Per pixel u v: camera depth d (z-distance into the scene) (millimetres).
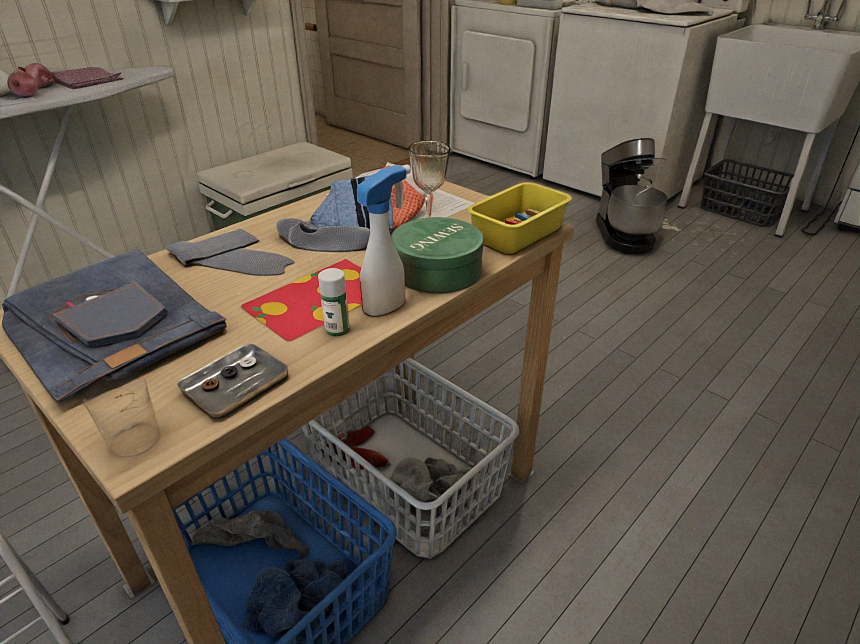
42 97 1931
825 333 2334
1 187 2020
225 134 2790
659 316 2430
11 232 2308
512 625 1392
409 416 1907
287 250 1206
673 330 2351
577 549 1556
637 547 1560
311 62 4544
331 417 1780
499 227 1161
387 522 1326
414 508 1634
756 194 3444
